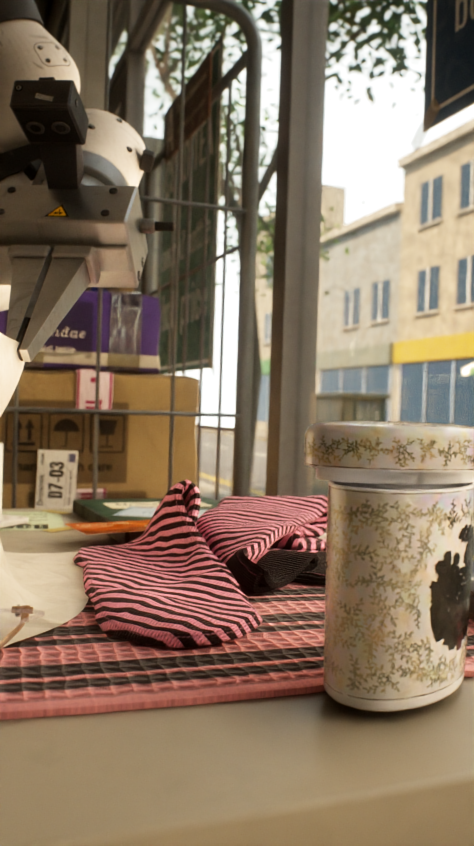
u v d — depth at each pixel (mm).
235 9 973
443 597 285
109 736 258
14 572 478
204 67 1160
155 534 541
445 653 289
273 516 568
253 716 280
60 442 959
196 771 235
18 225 537
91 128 598
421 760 247
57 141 535
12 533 655
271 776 233
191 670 319
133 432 991
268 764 241
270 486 1199
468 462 304
